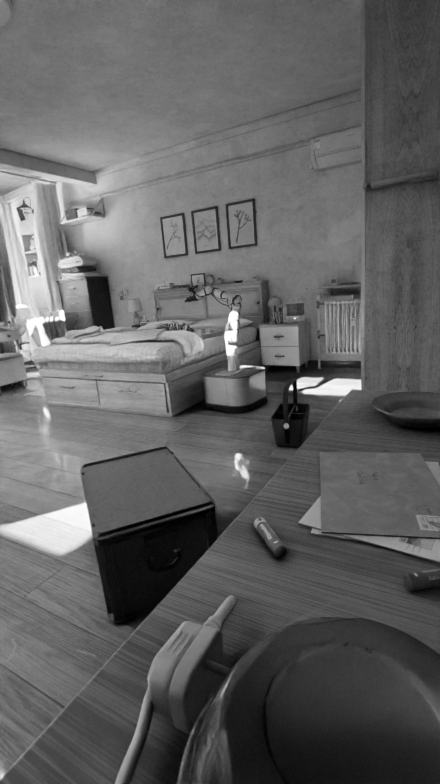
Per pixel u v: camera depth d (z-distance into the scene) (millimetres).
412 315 1973
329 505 358
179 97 3661
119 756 178
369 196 1927
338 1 2528
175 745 180
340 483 395
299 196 4377
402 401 601
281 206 4501
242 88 3590
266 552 309
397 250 1930
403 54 1712
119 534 1196
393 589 261
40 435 3155
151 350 3179
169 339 3379
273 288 4805
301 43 2964
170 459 1699
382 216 1923
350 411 619
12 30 2534
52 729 191
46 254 5988
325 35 2885
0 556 1658
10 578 1517
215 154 4715
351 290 4372
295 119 4187
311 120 4115
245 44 2923
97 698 205
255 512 366
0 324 4797
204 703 189
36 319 6038
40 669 1123
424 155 1775
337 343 4602
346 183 4114
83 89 3362
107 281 6044
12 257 6604
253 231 4727
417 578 255
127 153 5003
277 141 4335
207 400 3441
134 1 2384
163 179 5126
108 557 1213
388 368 2096
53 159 4968
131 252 5698
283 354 4535
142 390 3364
